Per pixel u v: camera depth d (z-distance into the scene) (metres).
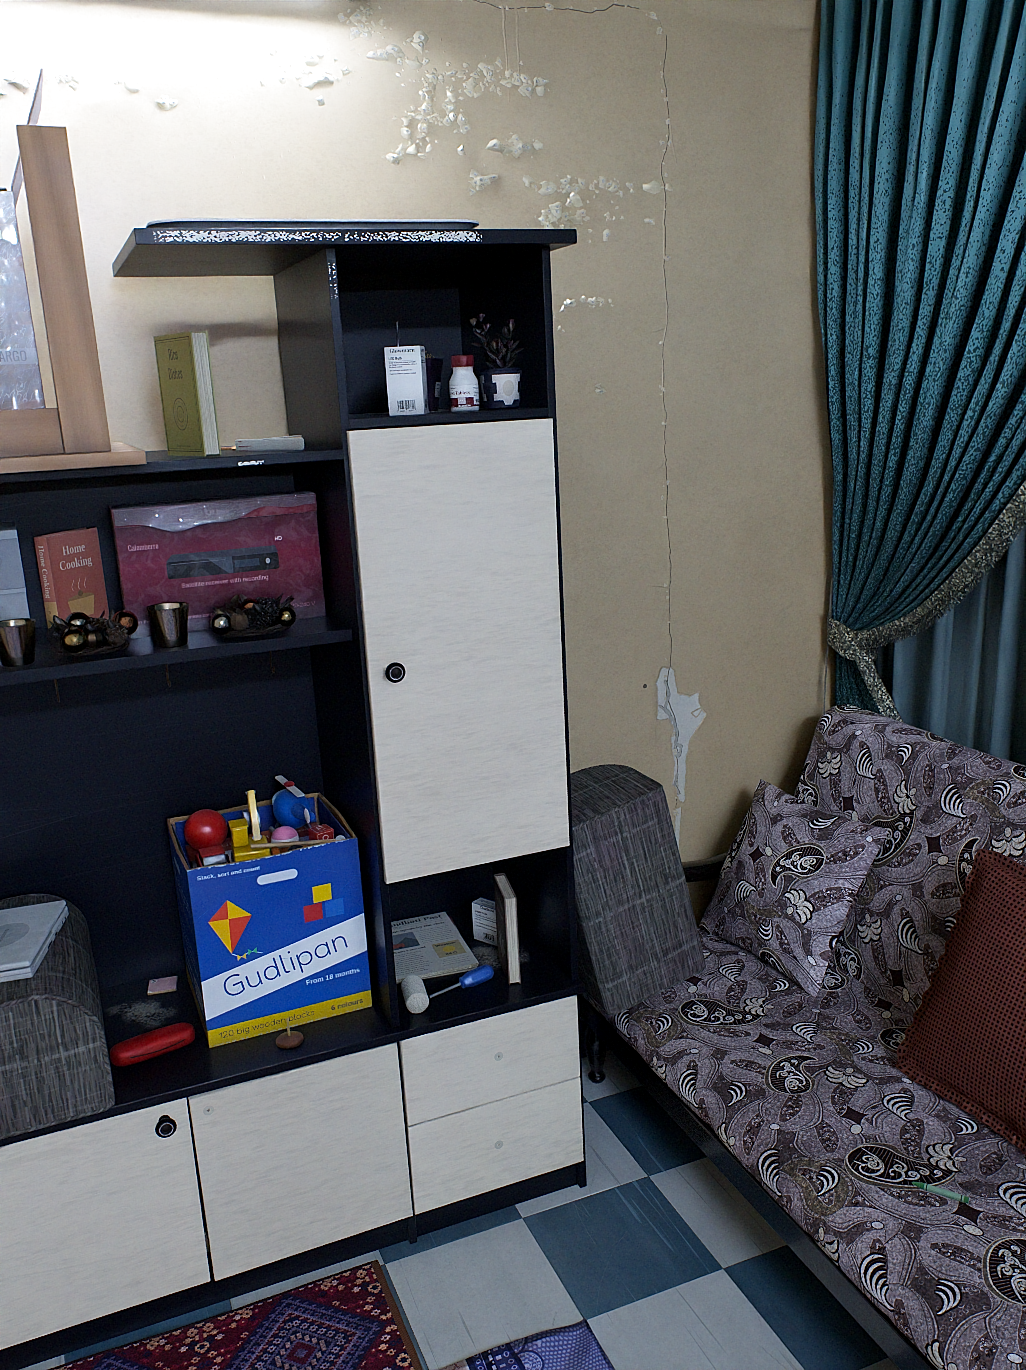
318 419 2.101
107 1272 2.110
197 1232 2.162
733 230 2.659
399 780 2.120
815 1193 1.954
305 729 2.504
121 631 1.982
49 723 2.301
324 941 2.255
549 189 2.470
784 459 2.845
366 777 2.150
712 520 2.804
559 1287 2.240
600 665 2.773
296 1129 2.194
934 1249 1.783
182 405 1.952
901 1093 2.170
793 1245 2.015
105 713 2.337
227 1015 2.209
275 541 2.159
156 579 2.096
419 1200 2.335
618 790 2.472
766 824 2.705
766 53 2.597
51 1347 2.135
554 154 2.463
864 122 2.557
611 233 2.549
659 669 2.838
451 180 2.392
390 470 1.988
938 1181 1.924
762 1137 2.099
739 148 2.621
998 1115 2.020
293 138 2.259
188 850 2.360
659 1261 2.293
